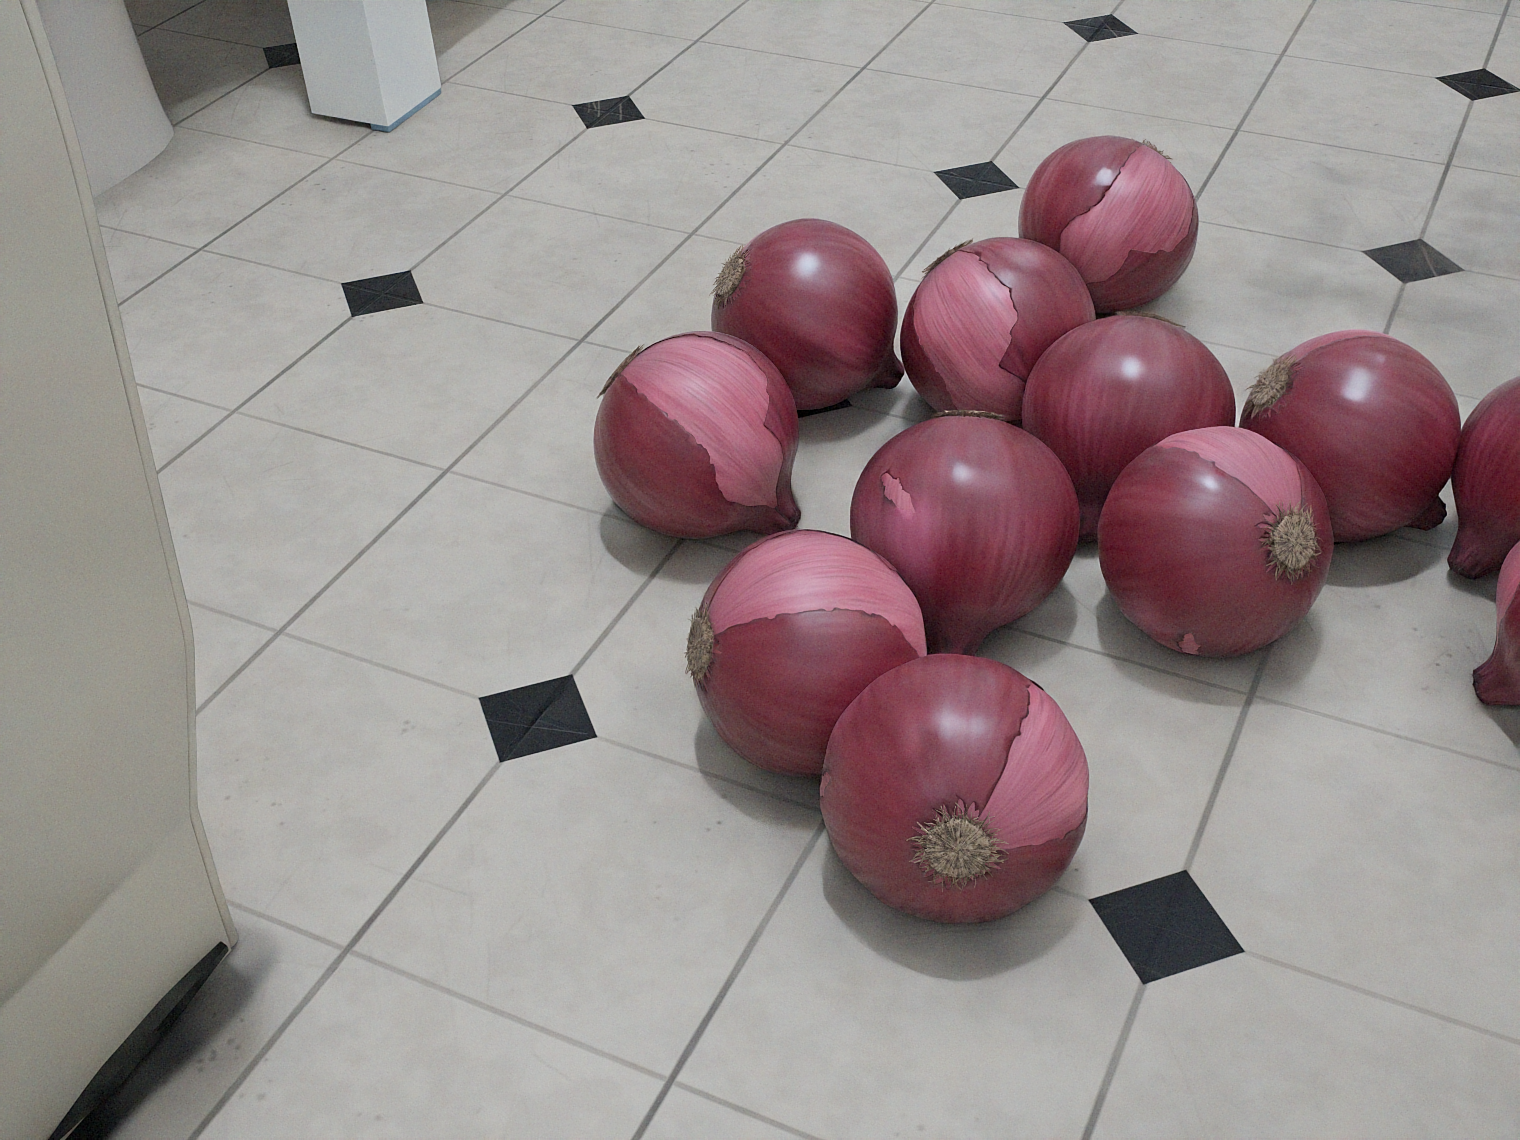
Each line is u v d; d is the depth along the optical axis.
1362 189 0.867
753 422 0.614
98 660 0.395
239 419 0.732
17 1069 0.437
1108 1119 0.460
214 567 0.654
